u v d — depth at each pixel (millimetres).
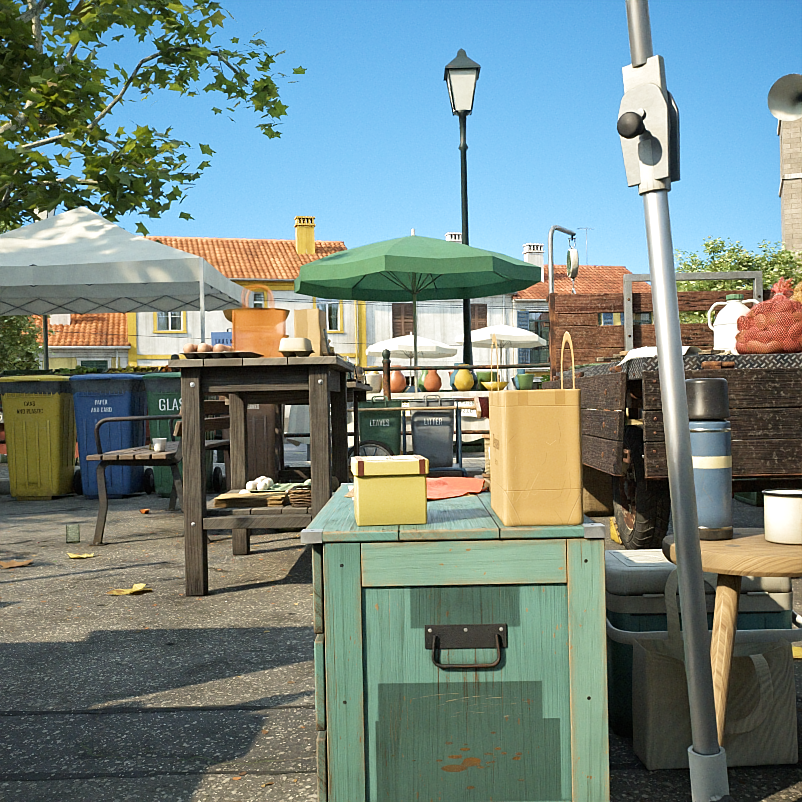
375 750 1339
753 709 1694
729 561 1362
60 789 1649
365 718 1339
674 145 1000
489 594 1337
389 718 1339
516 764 1337
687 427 995
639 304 5033
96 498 6770
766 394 3047
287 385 3293
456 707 1338
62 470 6844
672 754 1678
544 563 1331
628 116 969
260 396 4556
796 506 1423
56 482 6770
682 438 992
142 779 1685
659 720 1681
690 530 991
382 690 1339
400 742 1339
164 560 4047
